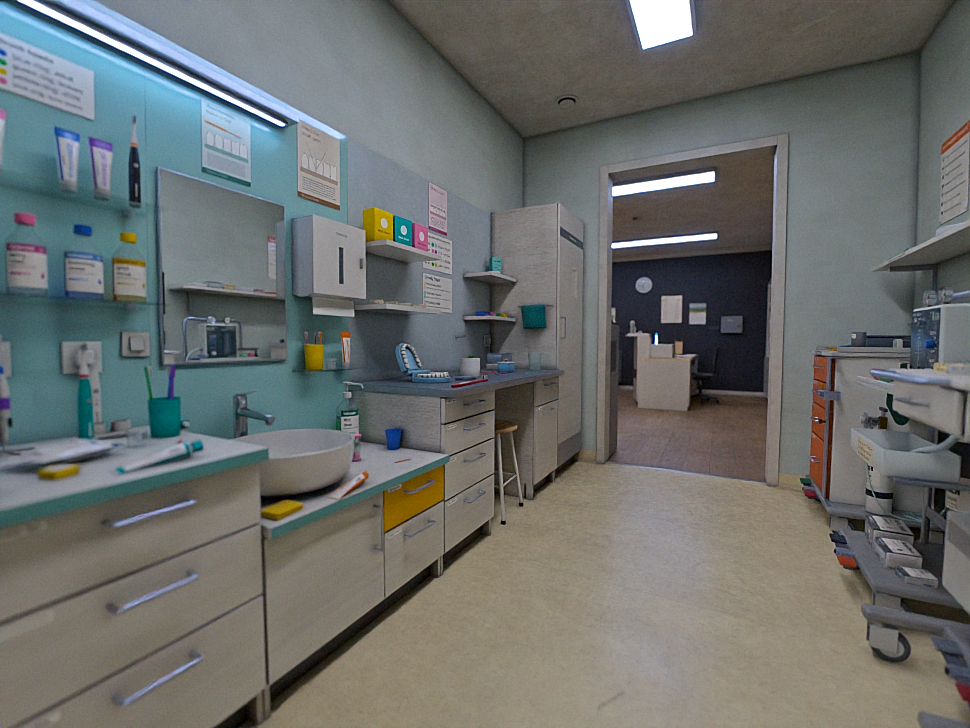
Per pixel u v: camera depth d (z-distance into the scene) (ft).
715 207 18.130
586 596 5.444
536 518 7.869
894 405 4.067
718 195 16.634
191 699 3.016
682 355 23.115
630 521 7.737
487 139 10.249
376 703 3.798
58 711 2.377
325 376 6.181
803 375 9.260
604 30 7.800
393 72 7.295
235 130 4.928
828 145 8.896
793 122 9.162
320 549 4.010
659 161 10.408
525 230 10.067
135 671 2.712
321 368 5.750
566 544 6.856
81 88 3.704
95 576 2.528
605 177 11.024
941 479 4.582
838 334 8.947
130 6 4.013
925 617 4.152
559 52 8.421
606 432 11.504
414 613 5.089
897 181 8.402
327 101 6.098
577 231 10.851
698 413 19.468
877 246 8.591
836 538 5.770
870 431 5.959
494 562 6.289
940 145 7.367
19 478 2.579
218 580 3.178
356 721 3.611
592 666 4.253
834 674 4.108
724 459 11.828
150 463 2.828
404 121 7.583
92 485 2.476
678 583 5.732
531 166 12.002
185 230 4.462
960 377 3.149
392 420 6.211
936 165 7.507
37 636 2.301
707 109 9.921
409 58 7.653
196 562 3.039
